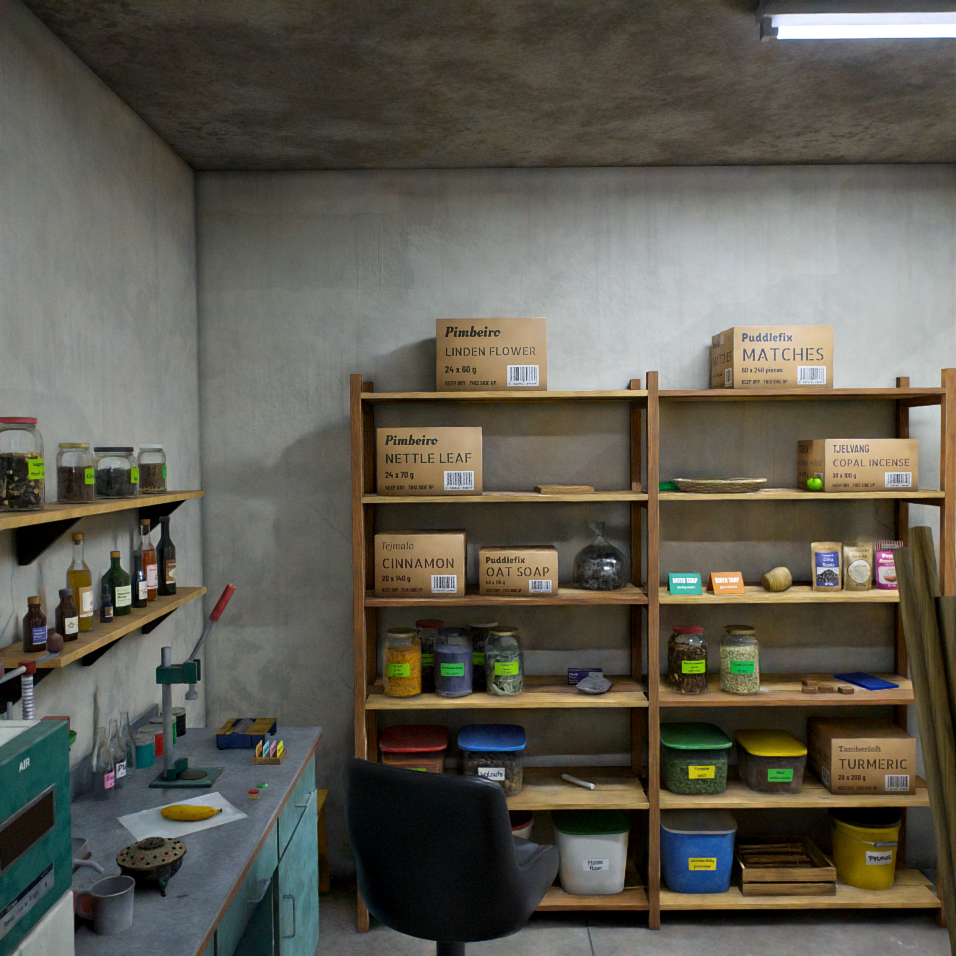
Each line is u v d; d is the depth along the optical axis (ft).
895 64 8.856
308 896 9.769
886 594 10.966
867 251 12.016
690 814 11.638
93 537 8.754
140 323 10.020
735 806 10.944
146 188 10.240
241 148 11.116
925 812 12.279
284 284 12.042
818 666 12.211
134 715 9.742
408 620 12.198
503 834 6.776
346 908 11.593
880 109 10.032
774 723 12.239
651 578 10.842
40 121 7.771
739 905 10.987
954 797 0.608
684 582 11.135
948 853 0.630
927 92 9.563
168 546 9.545
